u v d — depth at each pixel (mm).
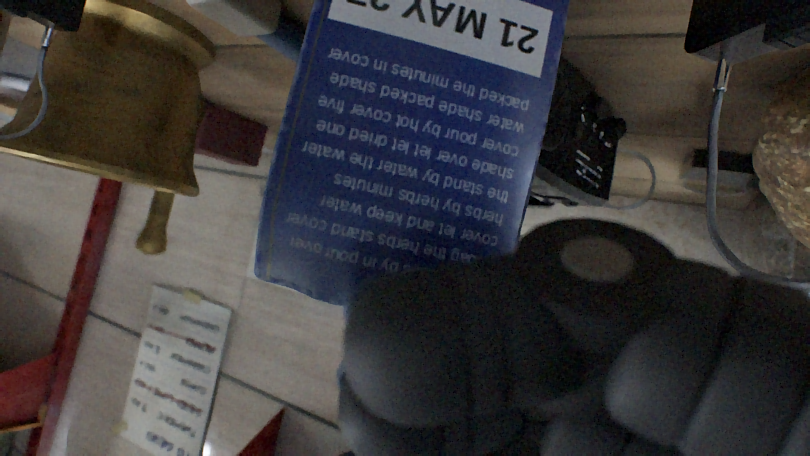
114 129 258
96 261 891
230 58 329
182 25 279
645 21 180
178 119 288
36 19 224
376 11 110
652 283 52
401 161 110
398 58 110
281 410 646
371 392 52
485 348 51
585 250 57
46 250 995
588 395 56
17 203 1083
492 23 114
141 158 264
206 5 212
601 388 55
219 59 336
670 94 235
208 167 805
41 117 231
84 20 264
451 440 69
